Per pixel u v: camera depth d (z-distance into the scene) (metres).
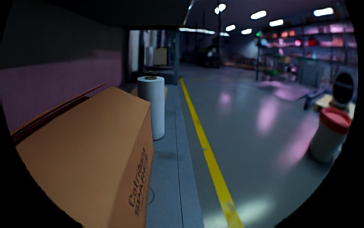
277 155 0.324
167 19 0.641
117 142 0.114
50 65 0.272
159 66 1.660
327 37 1.818
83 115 0.119
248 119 0.792
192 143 0.571
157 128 0.368
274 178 0.196
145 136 0.214
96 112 0.144
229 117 0.866
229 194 0.211
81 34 0.492
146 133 0.226
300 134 0.379
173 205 0.121
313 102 0.747
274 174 0.217
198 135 0.648
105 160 0.077
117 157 0.091
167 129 0.455
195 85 2.027
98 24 0.661
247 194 0.182
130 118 0.180
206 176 0.330
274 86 1.727
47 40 0.234
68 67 0.409
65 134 0.069
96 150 0.082
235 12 7.302
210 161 0.420
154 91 0.346
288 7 3.849
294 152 0.271
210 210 0.155
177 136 0.410
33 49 0.155
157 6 0.450
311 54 3.341
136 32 1.626
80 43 0.497
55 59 0.305
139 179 0.122
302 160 0.179
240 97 1.365
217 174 0.332
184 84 2.077
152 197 0.139
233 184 0.257
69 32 0.383
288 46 5.270
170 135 0.414
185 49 16.072
